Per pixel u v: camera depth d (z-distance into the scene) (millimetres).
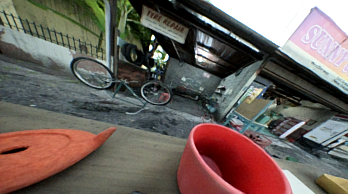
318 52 1506
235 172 113
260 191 68
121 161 104
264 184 73
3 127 96
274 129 4067
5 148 65
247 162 109
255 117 1566
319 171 268
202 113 3242
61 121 127
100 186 78
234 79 3129
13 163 60
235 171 114
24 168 59
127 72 2365
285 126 3874
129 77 2508
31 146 72
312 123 3762
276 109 5602
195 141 124
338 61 1600
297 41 1410
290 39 1394
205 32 1897
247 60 2440
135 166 104
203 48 2614
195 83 5051
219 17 1234
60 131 90
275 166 82
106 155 104
